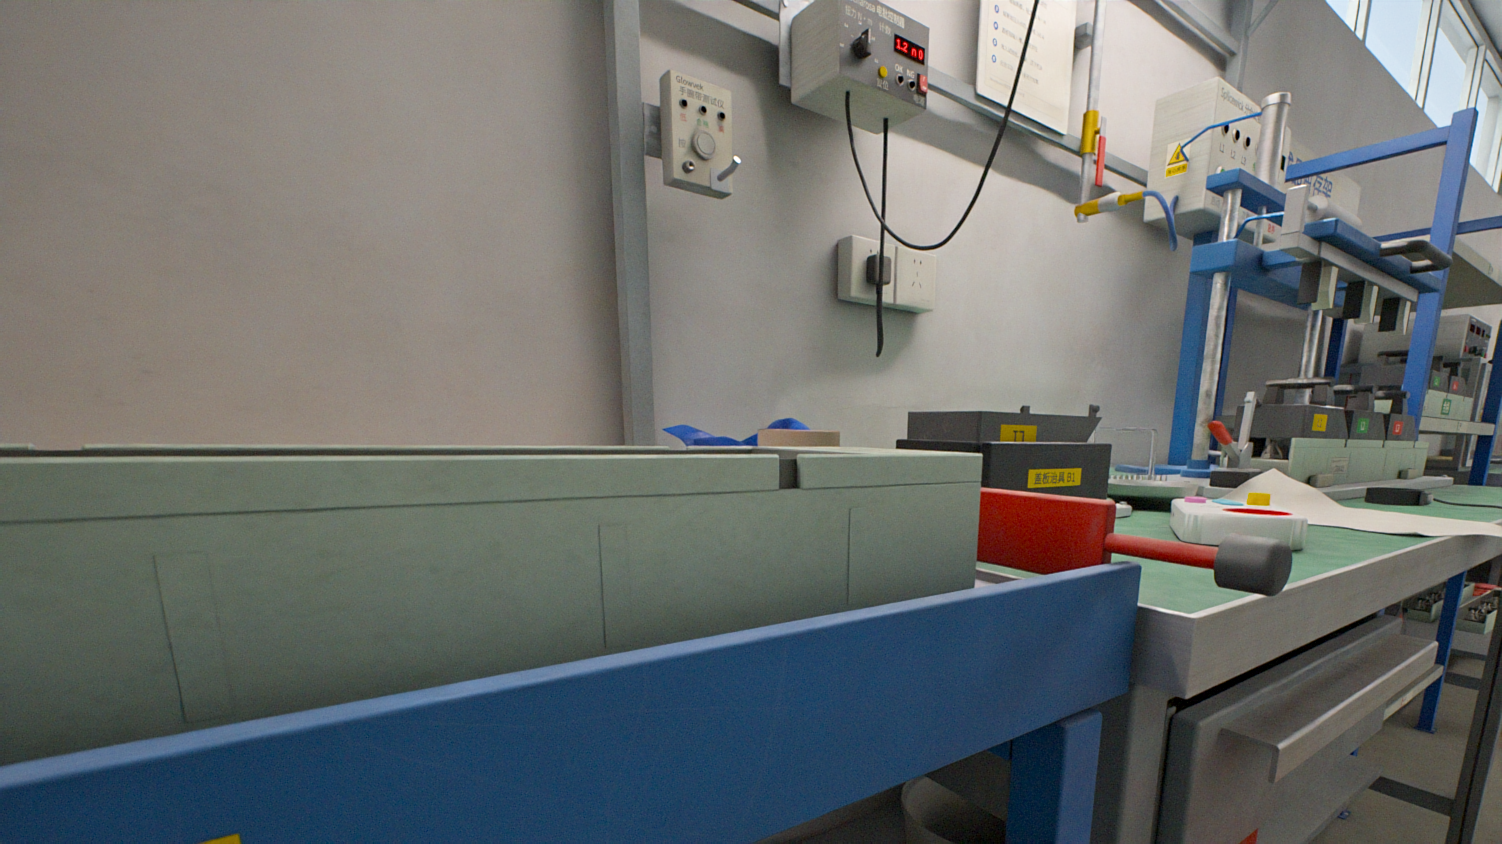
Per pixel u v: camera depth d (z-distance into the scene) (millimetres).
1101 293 1464
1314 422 948
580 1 769
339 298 685
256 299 648
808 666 210
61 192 564
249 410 658
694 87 789
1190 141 1221
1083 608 301
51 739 139
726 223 921
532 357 803
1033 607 278
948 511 292
